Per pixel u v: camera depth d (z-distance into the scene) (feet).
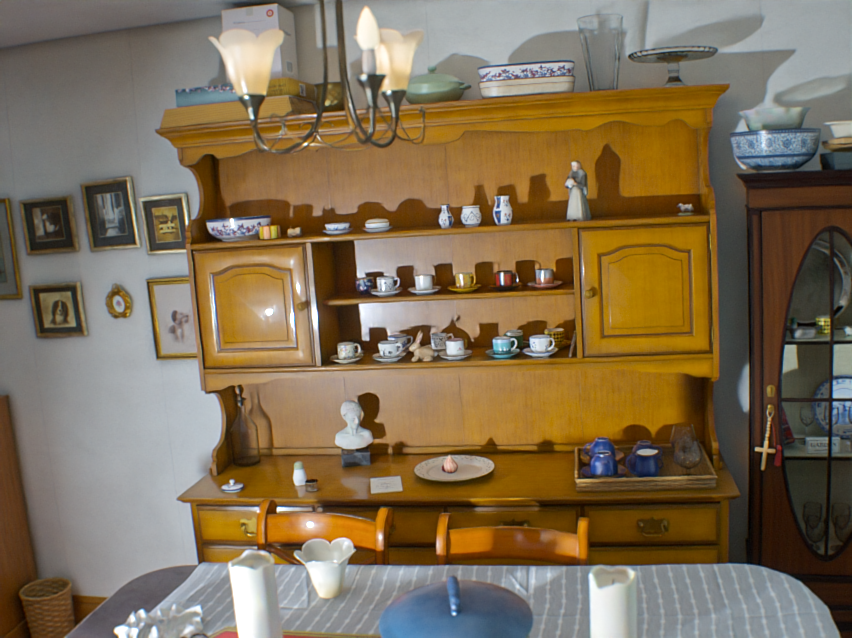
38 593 11.750
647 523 8.848
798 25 9.316
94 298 11.183
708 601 6.545
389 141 6.107
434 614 5.592
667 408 10.161
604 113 8.897
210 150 9.649
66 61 10.733
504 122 9.096
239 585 5.738
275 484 9.876
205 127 9.446
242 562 5.935
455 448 10.600
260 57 5.581
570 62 8.862
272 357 9.912
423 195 10.219
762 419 8.960
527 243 10.117
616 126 9.747
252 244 9.739
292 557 8.470
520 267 10.174
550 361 9.416
